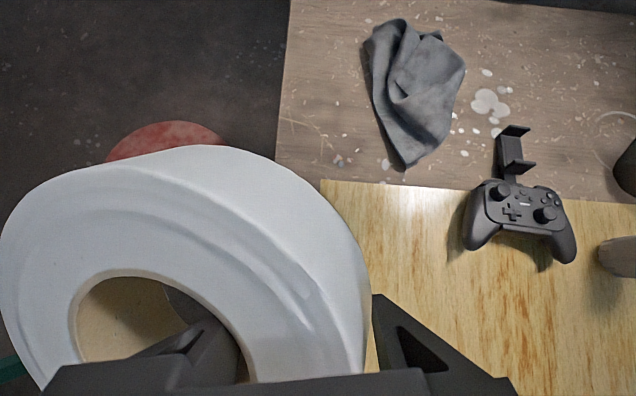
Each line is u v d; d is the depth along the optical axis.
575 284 0.444
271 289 0.096
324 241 0.113
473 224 0.411
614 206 0.472
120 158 0.763
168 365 0.074
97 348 0.138
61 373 0.075
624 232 0.464
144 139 0.775
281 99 0.478
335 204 0.447
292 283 0.094
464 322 0.425
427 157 0.473
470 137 0.484
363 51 0.503
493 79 0.507
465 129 0.486
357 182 0.455
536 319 0.431
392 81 0.466
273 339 0.103
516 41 0.524
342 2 0.519
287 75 0.486
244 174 0.115
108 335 0.143
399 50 0.463
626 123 0.505
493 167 0.476
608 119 0.504
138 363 0.075
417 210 0.452
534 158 0.483
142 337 0.158
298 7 0.512
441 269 0.437
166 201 0.096
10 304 0.131
